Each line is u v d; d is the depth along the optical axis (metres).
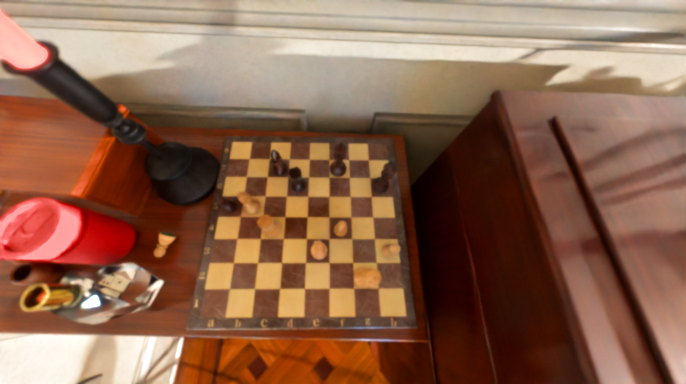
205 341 1.022
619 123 0.238
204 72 0.397
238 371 0.984
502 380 0.244
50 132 0.322
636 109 0.253
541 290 0.203
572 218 0.202
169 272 0.361
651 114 0.251
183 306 0.344
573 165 0.221
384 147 0.442
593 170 0.215
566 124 0.236
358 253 0.364
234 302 0.333
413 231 0.397
